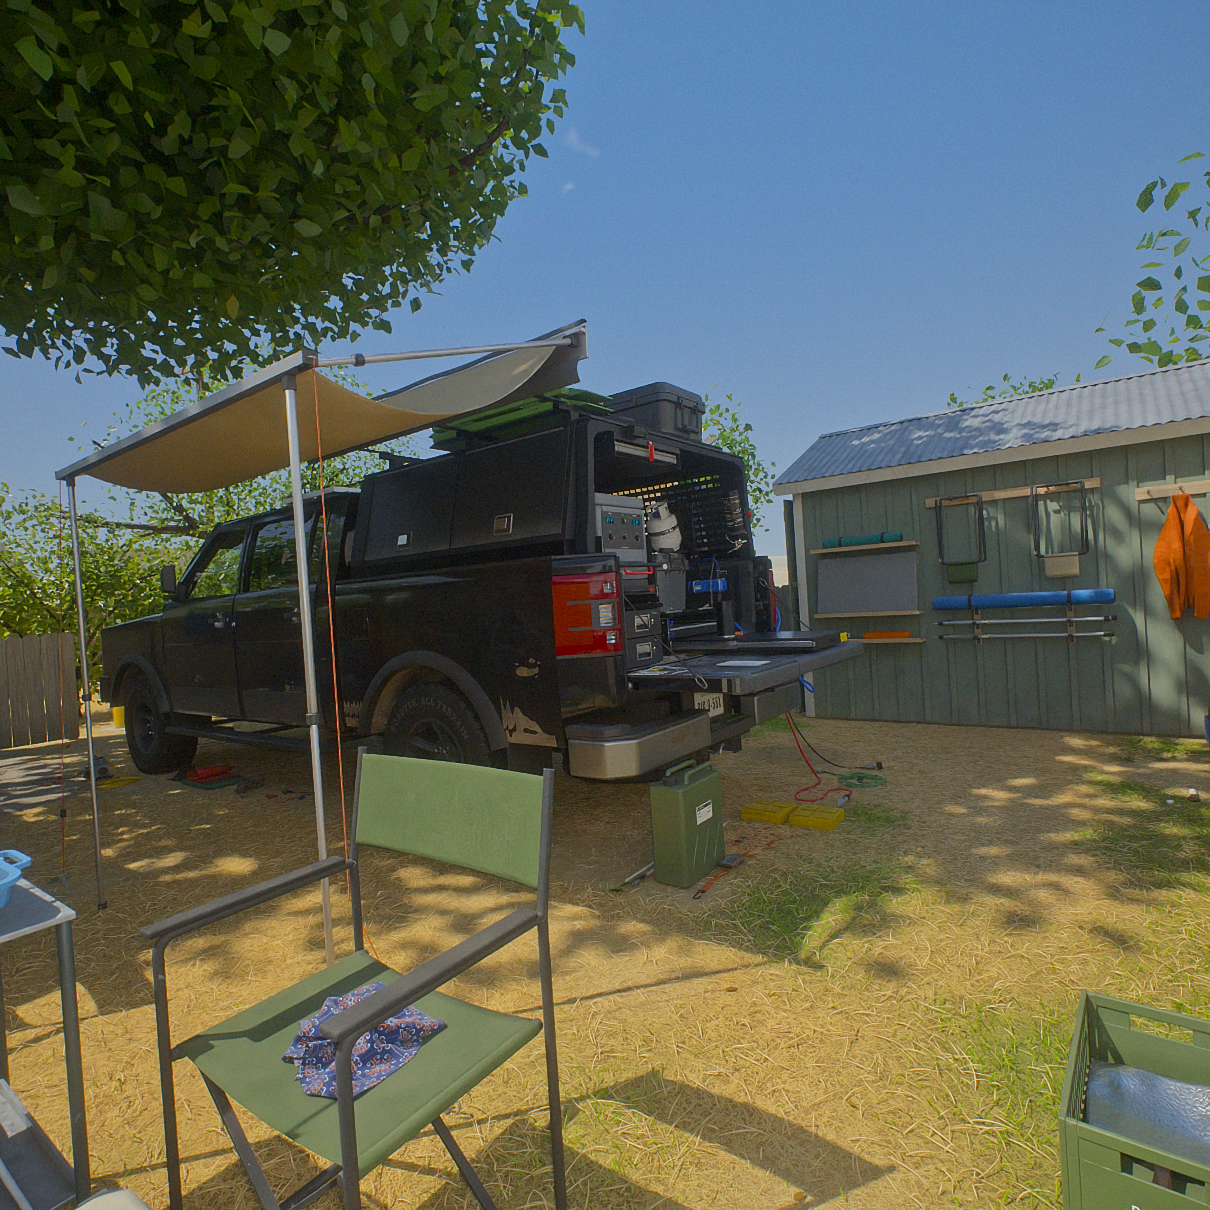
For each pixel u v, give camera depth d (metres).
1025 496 5.197
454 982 2.237
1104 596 4.817
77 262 6.614
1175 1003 1.892
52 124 5.456
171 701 5.392
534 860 1.263
